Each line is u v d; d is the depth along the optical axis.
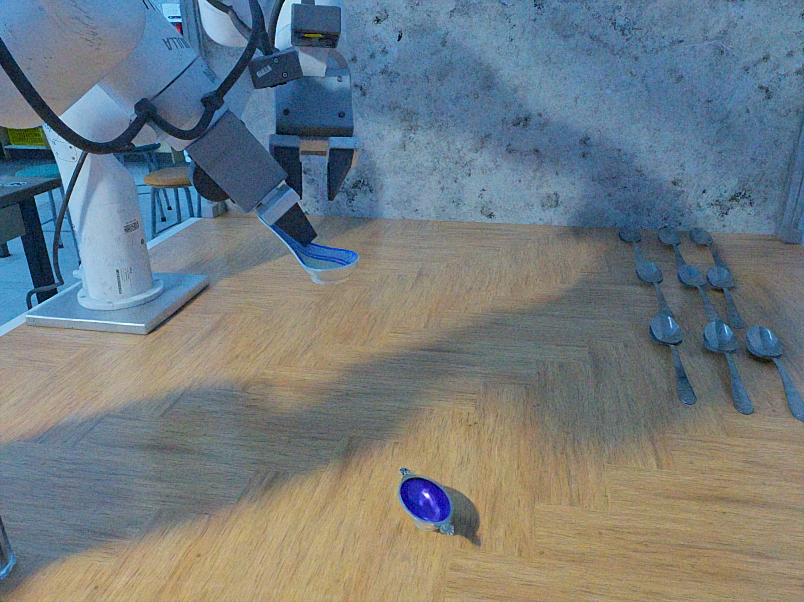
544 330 0.899
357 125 1.357
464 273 1.107
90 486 0.605
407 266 1.142
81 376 0.796
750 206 1.274
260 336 0.893
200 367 0.814
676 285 1.046
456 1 1.227
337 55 0.622
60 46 0.381
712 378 0.774
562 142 1.293
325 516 0.565
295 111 0.589
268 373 0.798
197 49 1.327
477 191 1.365
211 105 0.488
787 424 0.684
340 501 0.582
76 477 0.618
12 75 0.337
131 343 0.878
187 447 0.660
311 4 0.542
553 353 0.837
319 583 0.497
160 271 1.134
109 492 0.597
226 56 1.351
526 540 0.536
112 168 0.889
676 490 0.591
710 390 0.749
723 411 0.708
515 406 0.723
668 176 1.280
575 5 1.192
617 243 1.246
